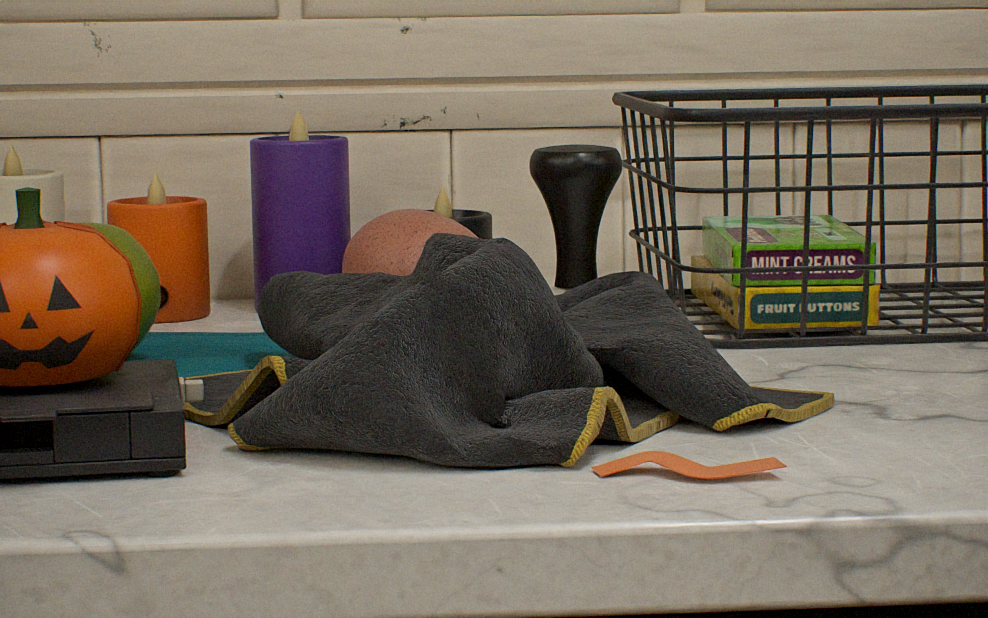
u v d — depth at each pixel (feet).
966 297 3.359
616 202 3.608
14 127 3.504
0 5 3.487
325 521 2.026
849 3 3.589
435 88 3.553
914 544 2.024
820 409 2.509
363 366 2.230
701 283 3.349
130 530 2.002
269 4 3.515
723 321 3.140
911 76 3.616
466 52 3.540
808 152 2.920
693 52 3.567
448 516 2.039
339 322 2.662
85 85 3.507
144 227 3.277
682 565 2.010
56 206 3.333
